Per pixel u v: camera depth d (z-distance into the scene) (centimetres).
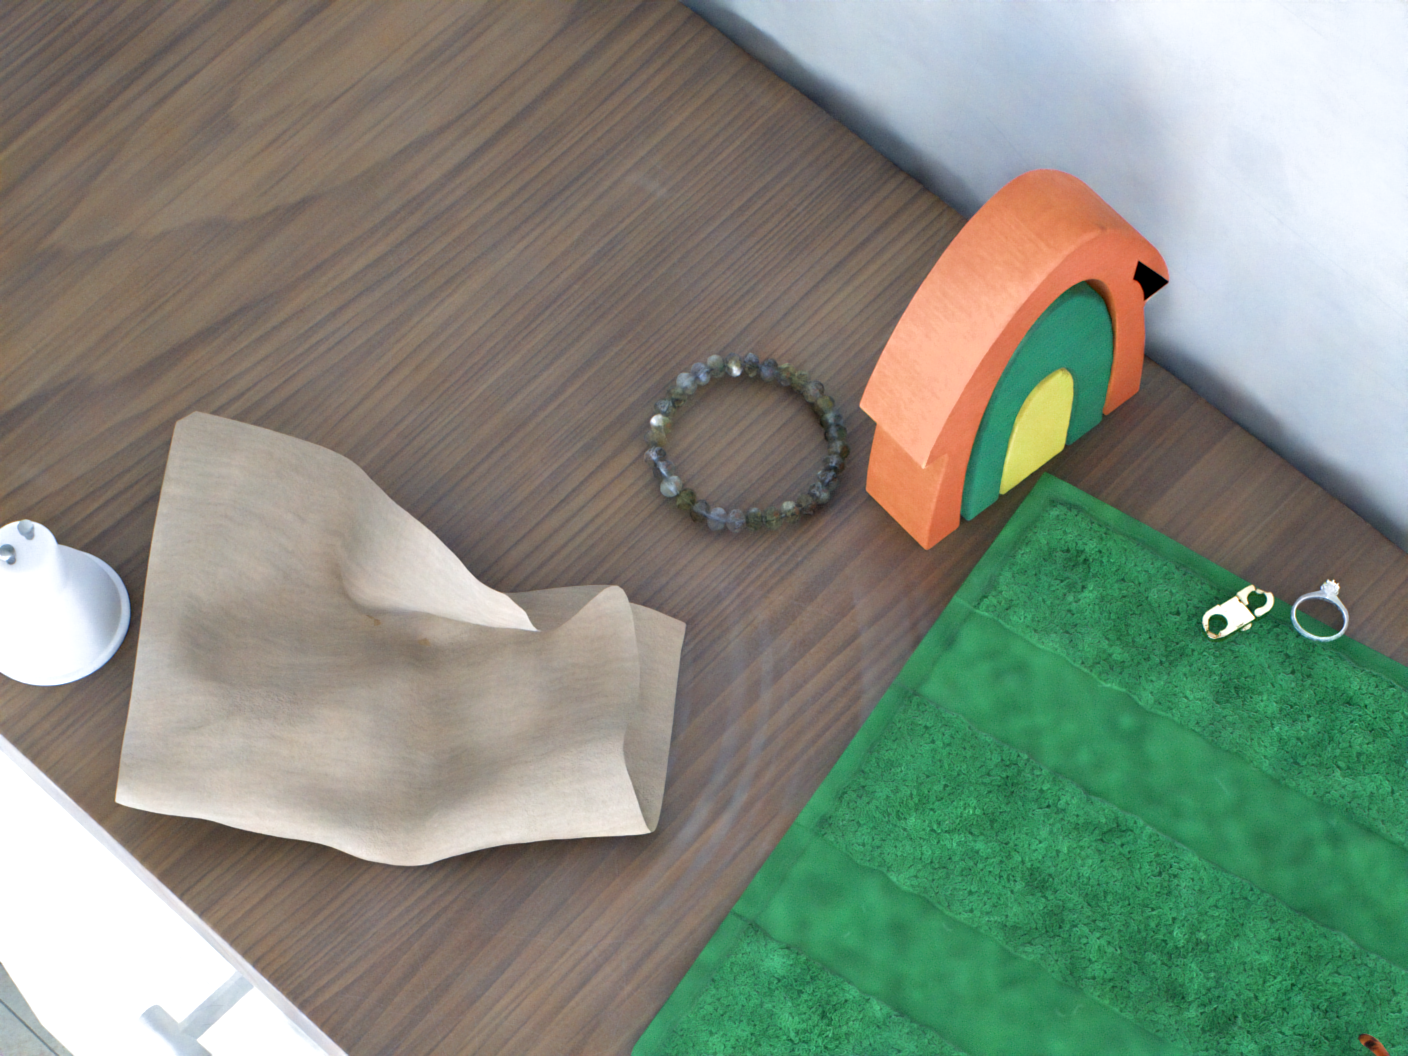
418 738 93.5
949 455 91.9
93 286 100.6
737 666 95.1
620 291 100.6
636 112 103.4
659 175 102.4
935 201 102.0
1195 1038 89.7
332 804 91.2
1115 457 98.1
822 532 97.0
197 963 106.4
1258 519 97.2
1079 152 96.4
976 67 97.2
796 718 94.3
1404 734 93.7
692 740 94.0
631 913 91.7
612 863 92.4
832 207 101.9
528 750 91.7
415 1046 90.0
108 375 99.2
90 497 97.4
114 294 100.5
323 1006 90.5
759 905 91.4
